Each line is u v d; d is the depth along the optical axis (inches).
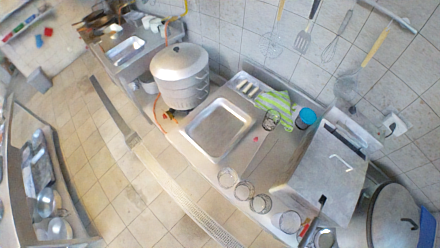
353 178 17.71
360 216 19.21
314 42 25.02
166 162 57.43
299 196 17.82
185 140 31.40
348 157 19.36
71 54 91.50
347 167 18.59
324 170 18.57
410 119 17.72
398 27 12.45
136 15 50.69
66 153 56.80
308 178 18.13
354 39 19.08
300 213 21.76
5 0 29.35
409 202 15.73
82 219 43.25
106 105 71.36
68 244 25.98
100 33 57.91
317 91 31.83
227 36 39.63
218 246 43.00
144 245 41.71
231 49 42.22
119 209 47.26
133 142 61.24
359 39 18.42
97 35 58.48
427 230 14.52
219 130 32.58
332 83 27.73
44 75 72.75
